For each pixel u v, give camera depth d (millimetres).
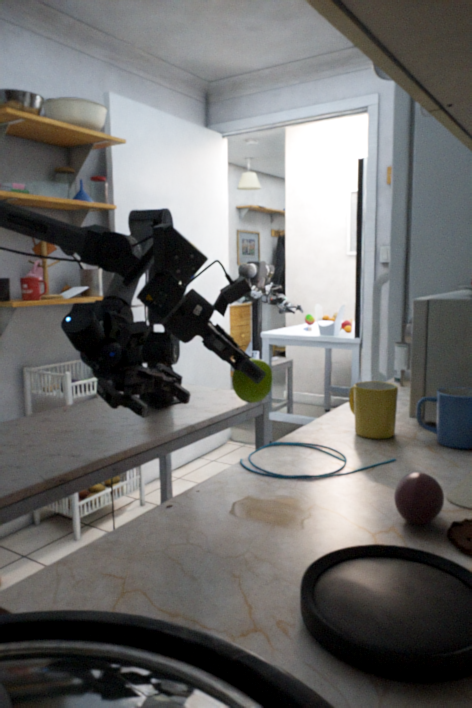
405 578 536
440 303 1050
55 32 2509
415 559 571
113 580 568
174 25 2586
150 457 1000
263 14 2486
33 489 793
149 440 994
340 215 4460
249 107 3334
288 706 158
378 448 975
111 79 2823
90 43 2671
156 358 1232
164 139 2987
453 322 1041
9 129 2263
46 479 812
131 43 2782
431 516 660
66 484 844
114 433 1039
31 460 895
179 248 788
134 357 925
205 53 2923
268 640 473
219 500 763
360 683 422
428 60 558
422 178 1549
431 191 1541
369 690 415
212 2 2369
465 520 670
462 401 946
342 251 4491
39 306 2554
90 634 193
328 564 562
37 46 2449
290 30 2654
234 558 608
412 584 526
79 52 2642
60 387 2360
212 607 520
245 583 559
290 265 4766
